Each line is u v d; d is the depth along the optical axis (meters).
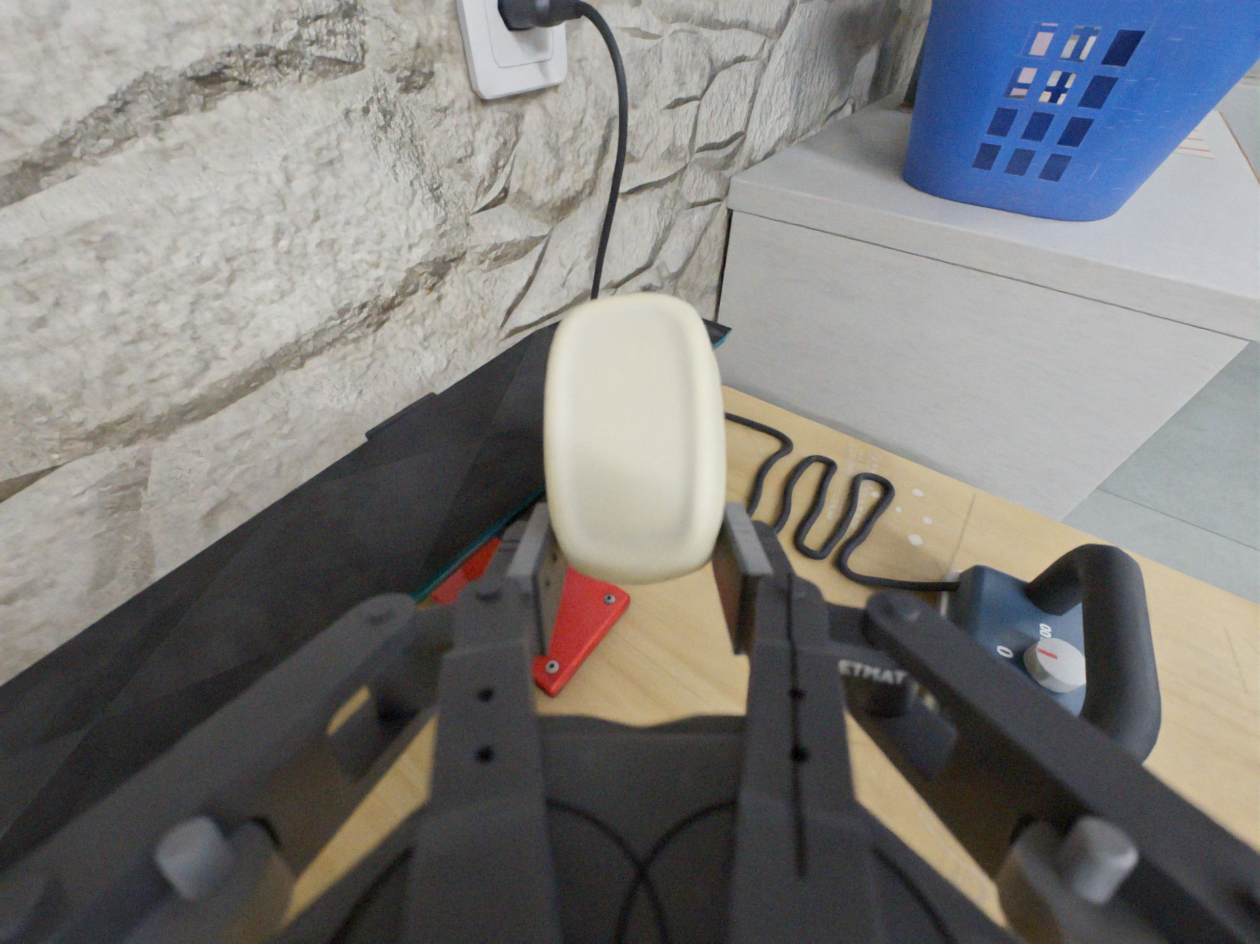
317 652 0.078
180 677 0.159
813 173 0.652
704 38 0.479
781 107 0.672
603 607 0.315
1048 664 0.246
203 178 0.230
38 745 0.145
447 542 0.197
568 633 0.303
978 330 0.578
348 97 0.263
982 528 0.376
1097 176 0.499
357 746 0.084
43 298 0.205
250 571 0.187
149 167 0.214
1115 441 0.563
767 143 0.685
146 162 0.213
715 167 0.602
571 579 0.329
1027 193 0.537
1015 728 0.063
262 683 0.072
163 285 0.236
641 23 0.406
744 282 0.720
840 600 0.335
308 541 0.197
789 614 0.085
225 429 0.287
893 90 1.054
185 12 0.202
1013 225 0.534
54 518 0.240
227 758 0.060
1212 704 0.287
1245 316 0.439
